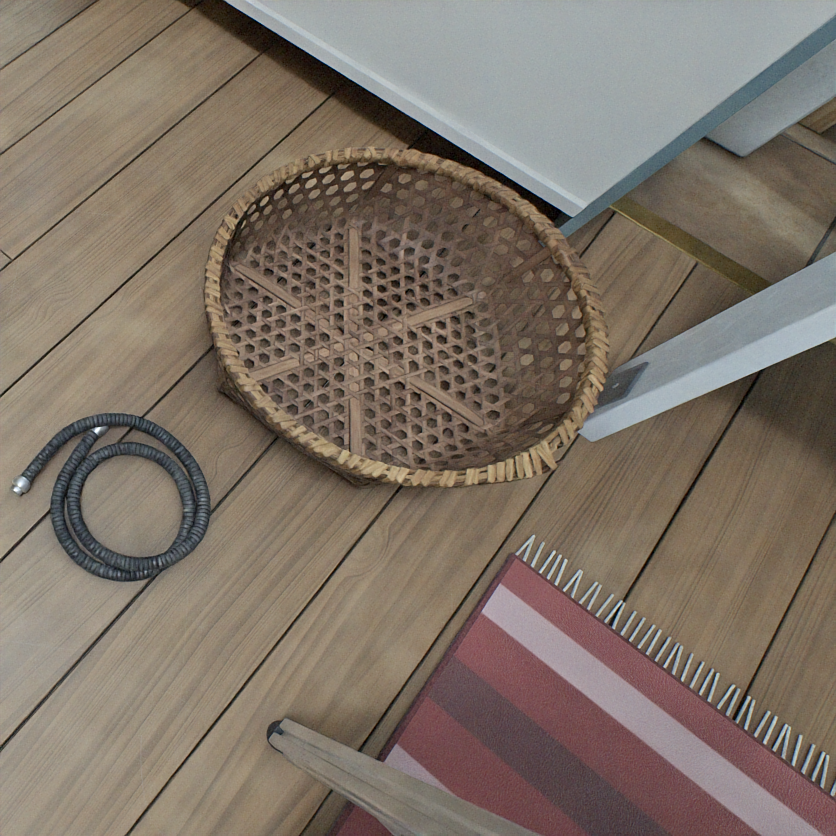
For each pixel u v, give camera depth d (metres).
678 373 0.633
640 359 0.725
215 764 0.600
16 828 0.578
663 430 0.736
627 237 0.839
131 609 0.652
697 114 0.618
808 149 0.905
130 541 0.678
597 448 0.726
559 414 0.627
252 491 0.701
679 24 0.582
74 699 0.619
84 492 0.697
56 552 0.672
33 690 0.622
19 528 0.681
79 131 0.893
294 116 0.910
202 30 0.973
